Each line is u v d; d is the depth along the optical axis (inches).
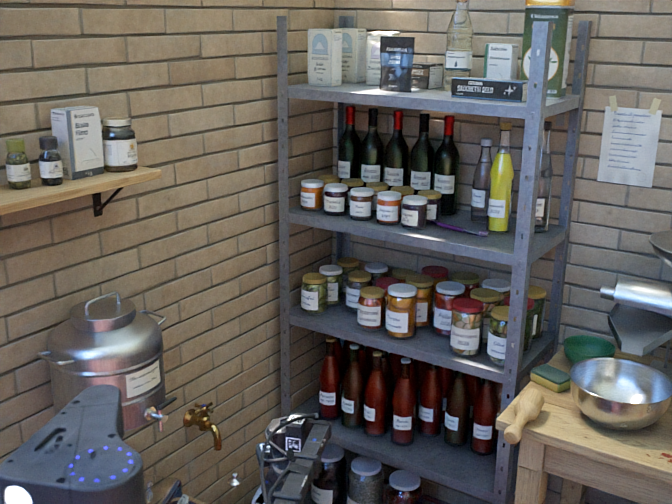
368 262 106.52
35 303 68.78
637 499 70.15
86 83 69.35
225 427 95.42
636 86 81.80
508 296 88.35
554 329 93.37
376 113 95.98
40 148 62.90
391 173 95.62
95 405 33.04
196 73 80.57
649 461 66.91
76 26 67.31
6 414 68.25
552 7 78.48
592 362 77.10
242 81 86.87
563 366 84.56
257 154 91.36
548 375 79.62
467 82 79.82
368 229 87.72
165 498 73.88
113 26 70.59
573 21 83.58
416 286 92.37
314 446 57.73
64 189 62.52
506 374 82.46
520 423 69.84
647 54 80.32
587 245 89.01
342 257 105.15
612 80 82.88
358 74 94.46
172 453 88.23
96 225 73.01
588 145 85.99
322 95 86.69
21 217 66.05
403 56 84.54
